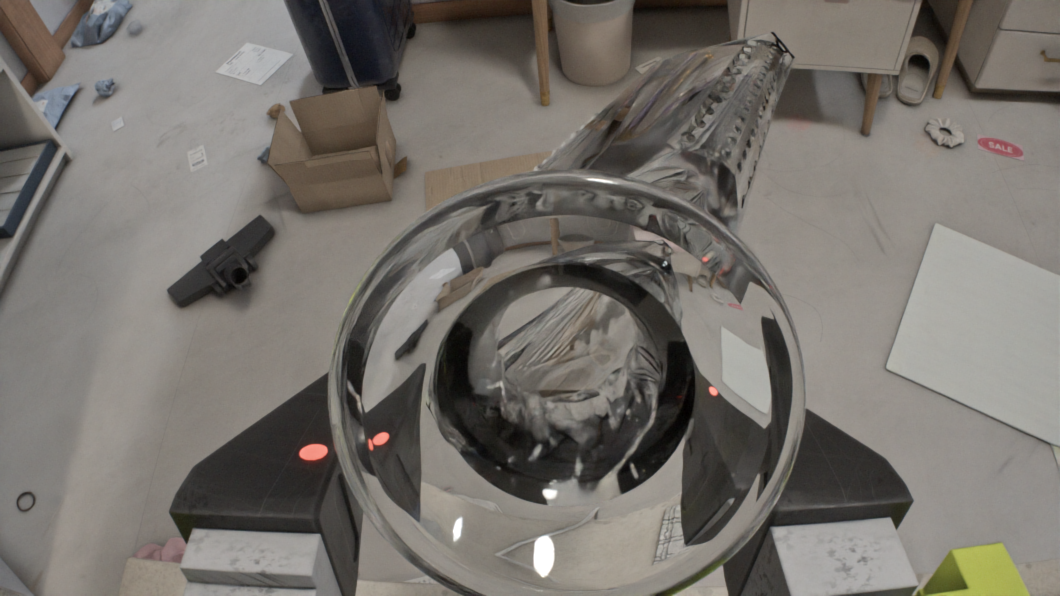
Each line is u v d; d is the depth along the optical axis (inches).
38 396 56.06
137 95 78.41
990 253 53.17
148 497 49.87
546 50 62.60
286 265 60.66
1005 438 45.06
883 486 4.50
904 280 53.05
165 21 87.25
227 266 58.23
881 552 4.25
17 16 76.68
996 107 62.37
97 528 48.77
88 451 52.55
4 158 69.92
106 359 57.39
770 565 4.41
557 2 61.83
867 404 47.94
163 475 50.78
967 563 4.13
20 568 47.29
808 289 53.62
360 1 59.98
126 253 64.03
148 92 78.36
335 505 4.75
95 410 54.64
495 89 70.15
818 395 48.79
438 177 64.03
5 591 42.17
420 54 74.86
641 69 69.36
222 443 51.82
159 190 68.29
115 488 50.52
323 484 4.56
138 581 17.18
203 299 59.71
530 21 75.97
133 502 49.74
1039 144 59.30
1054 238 53.48
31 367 57.91
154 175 69.70
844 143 61.48
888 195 57.76
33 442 53.52
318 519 4.33
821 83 66.08
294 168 58.14
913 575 4.09
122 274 62.60
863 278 53.58
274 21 82.70
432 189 63.30
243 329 57.44
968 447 45.15
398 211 62.55
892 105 63.61
